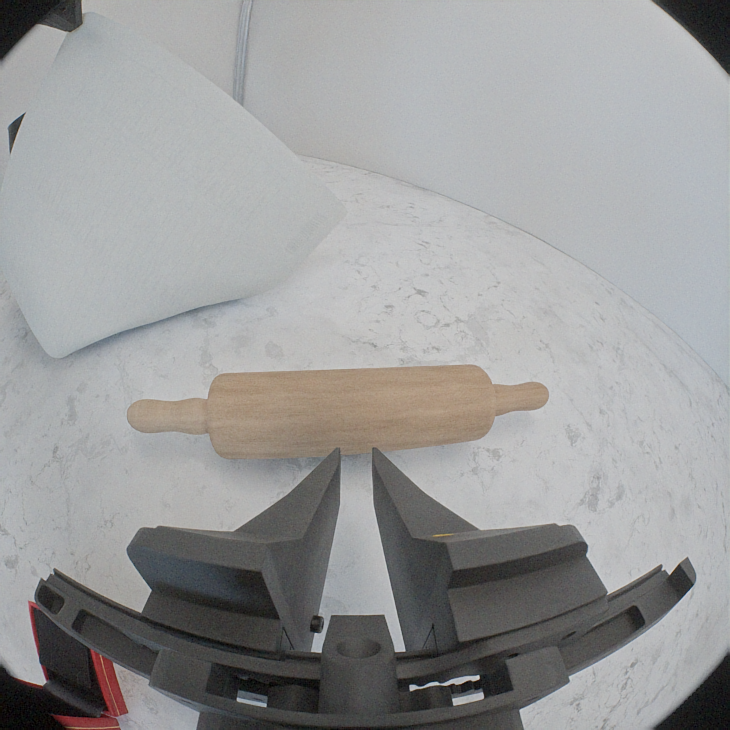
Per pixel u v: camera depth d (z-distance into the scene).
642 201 0.283
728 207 0.165
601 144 0.278
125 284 0.163
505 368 0.224
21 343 0.177
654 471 0.168
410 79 0.383
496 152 0.392
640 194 0.279
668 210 0.257
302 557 0.064
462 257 0.334
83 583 0.087
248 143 0.154
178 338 0.207
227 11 0.352
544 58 0.240
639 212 0.295
